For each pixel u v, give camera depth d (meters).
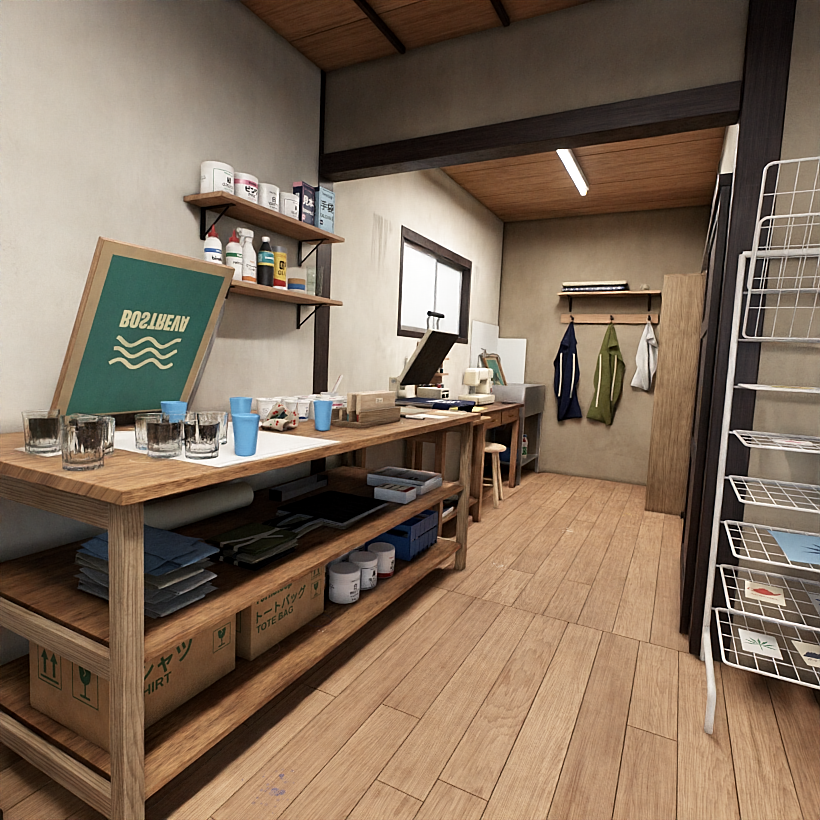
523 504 3.940
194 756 1.190
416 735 1.474
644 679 1.785
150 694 1.263
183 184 1.928
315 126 2.558
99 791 1.082
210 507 1.886
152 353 1.617
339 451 1.533
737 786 1.340
